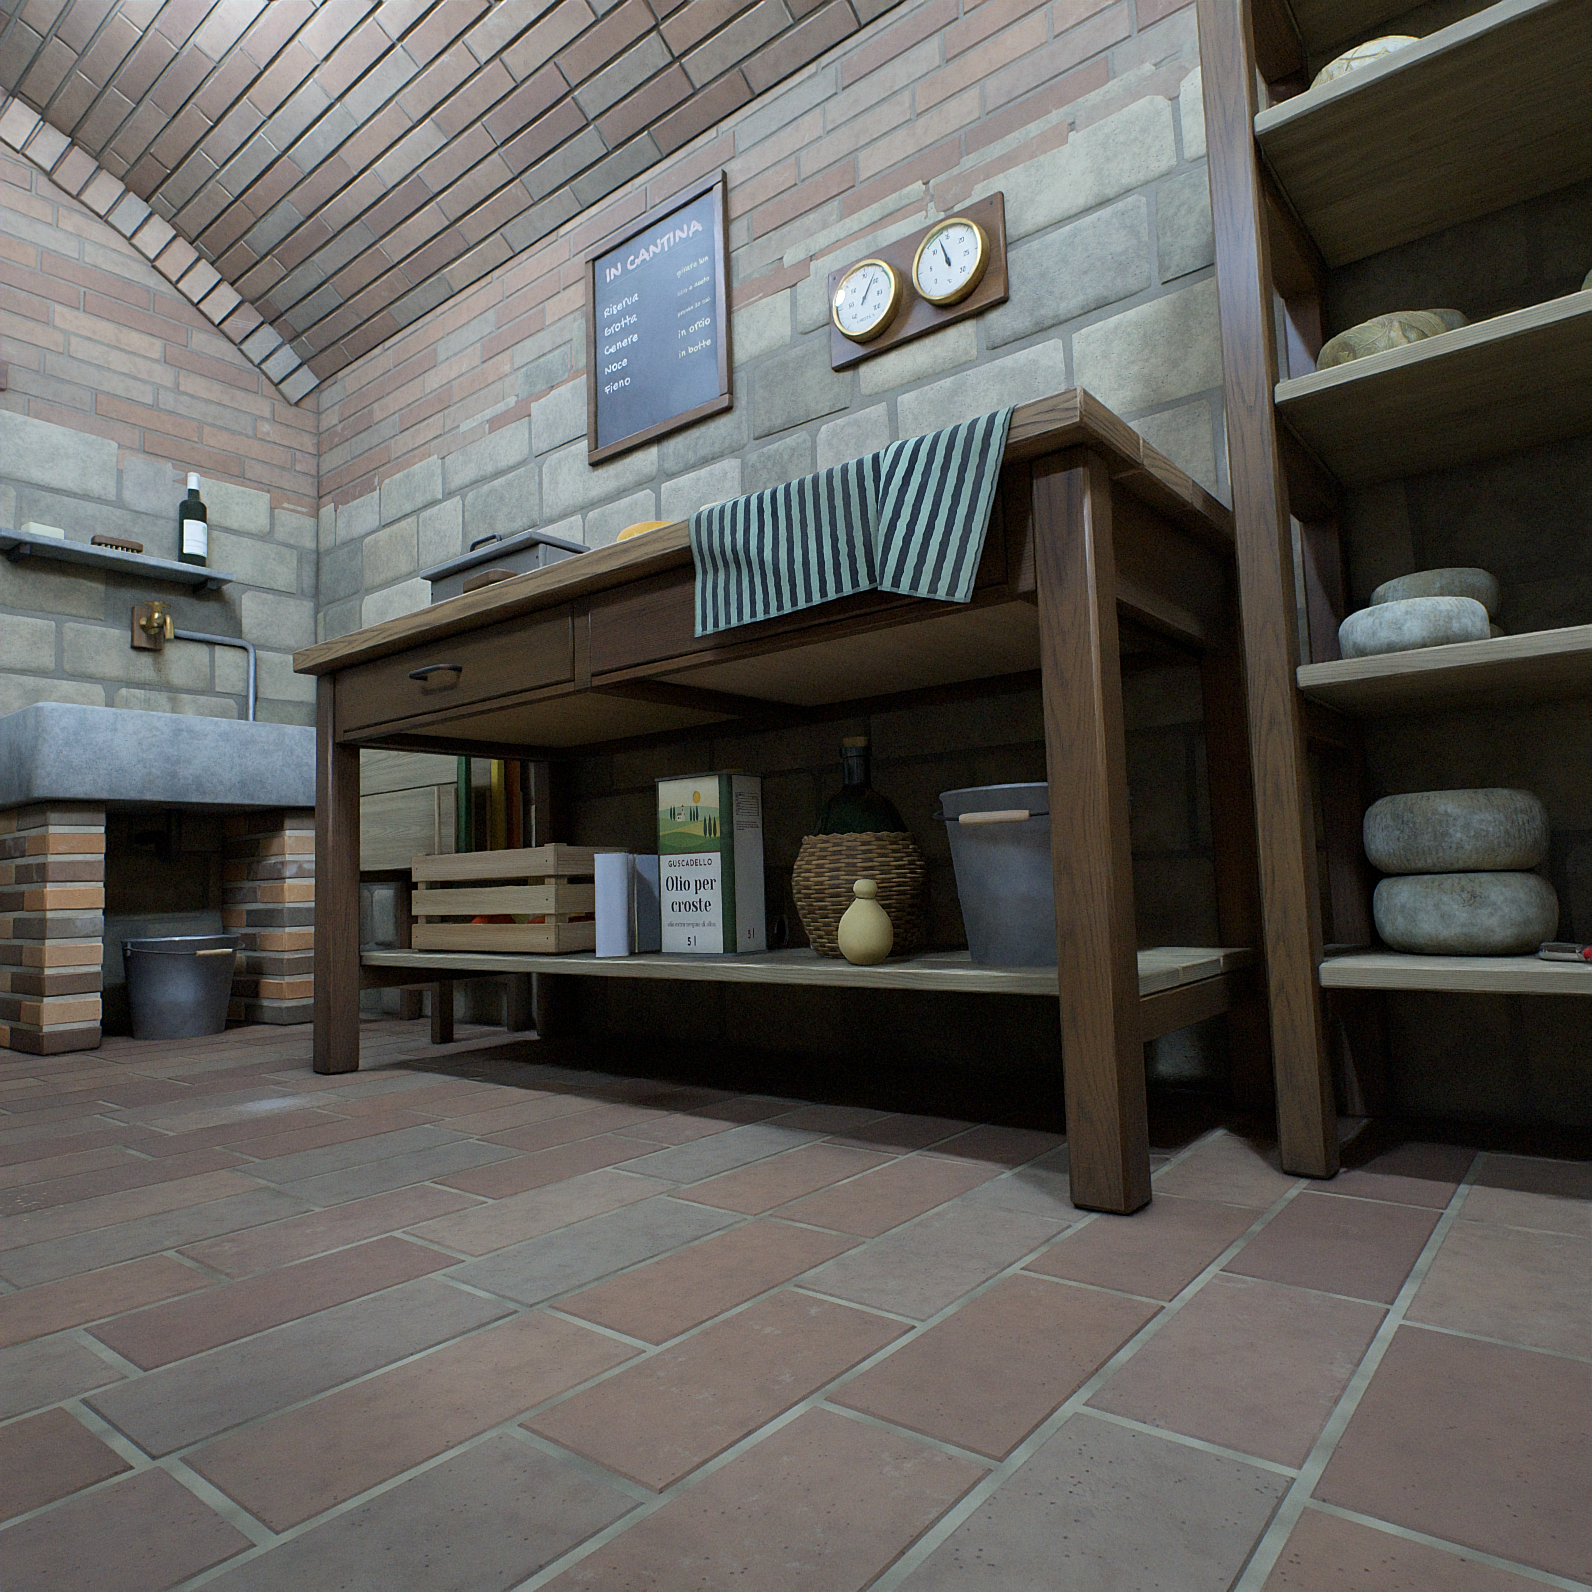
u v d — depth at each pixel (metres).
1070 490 1.137
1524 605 1.401
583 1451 0.656
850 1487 0.608
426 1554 0.559
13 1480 0.645
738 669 1.673
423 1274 0.974
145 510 3.126
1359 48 1.252
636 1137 1.481
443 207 2.859
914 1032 1.966
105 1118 1.742
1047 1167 1.260
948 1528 0.569
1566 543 1.376
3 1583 0.547
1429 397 1.231
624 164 2.575
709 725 2.247
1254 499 1.248
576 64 2.429
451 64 2.528
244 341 3.395
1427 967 1.116
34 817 2.577
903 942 1.559
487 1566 0.547
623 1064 2.096
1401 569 1.495
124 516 3.078
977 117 1.977
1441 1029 1.437
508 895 1.942
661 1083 1.882
